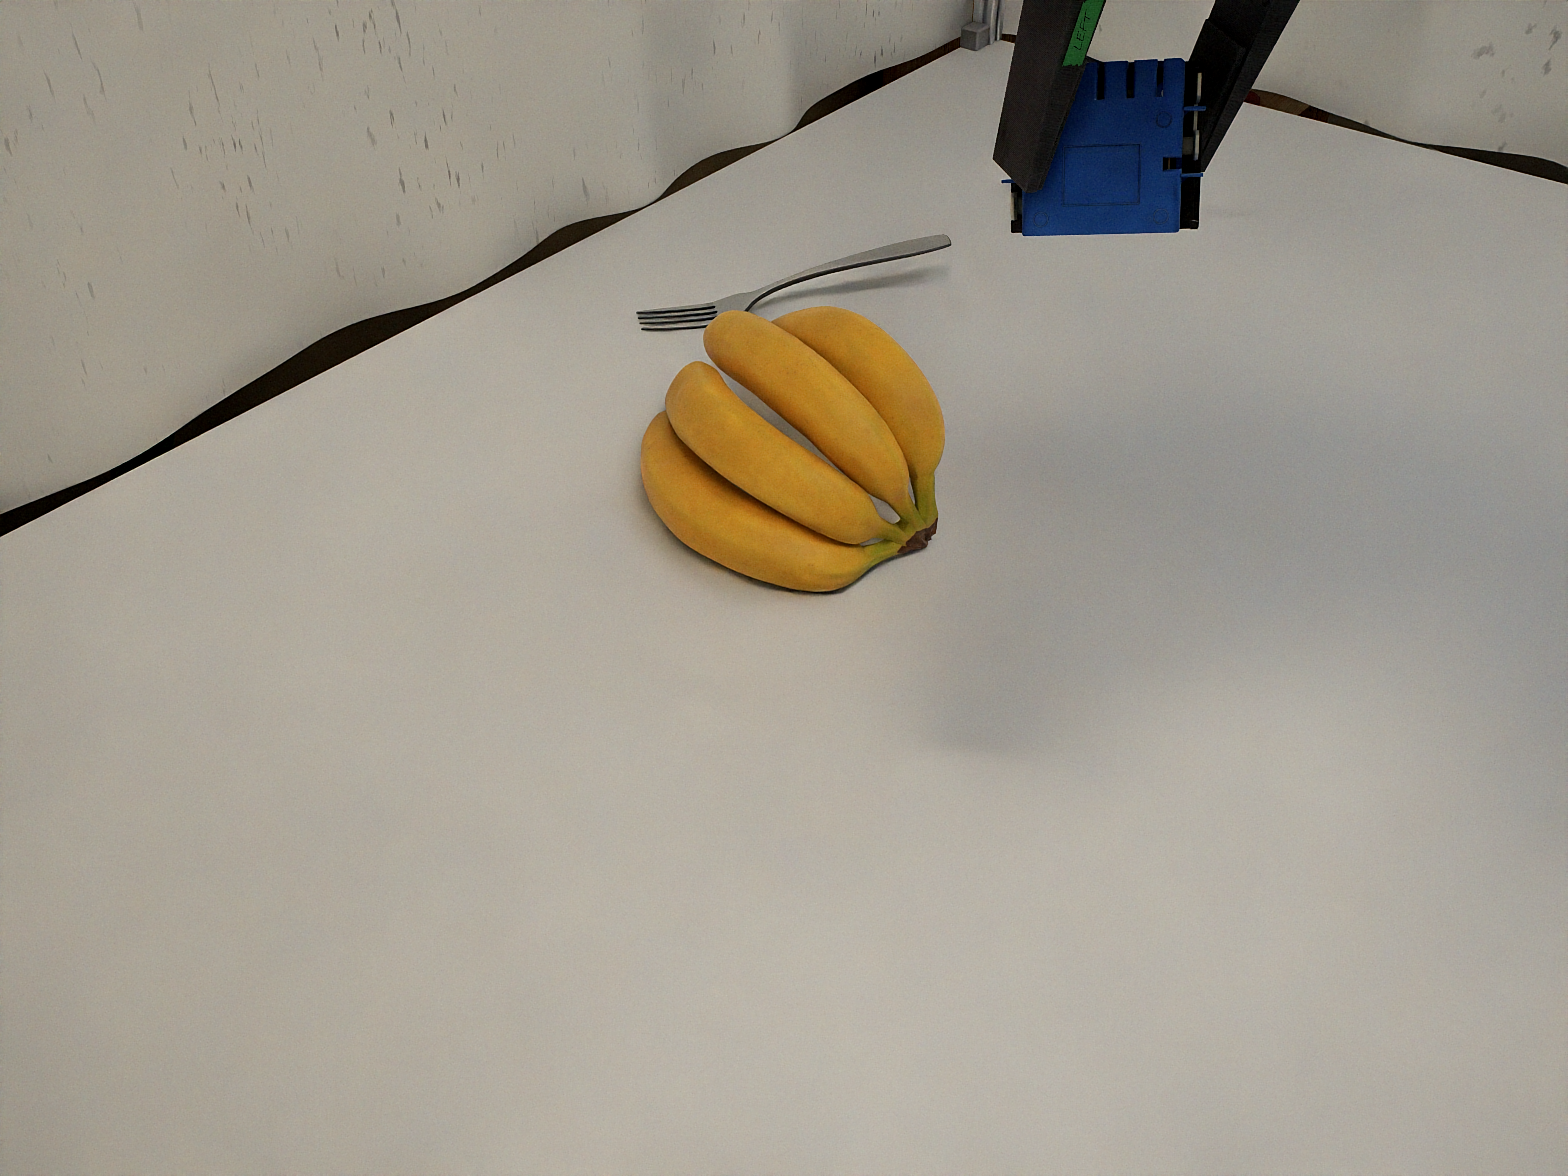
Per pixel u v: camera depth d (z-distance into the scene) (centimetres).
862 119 117.6
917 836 60.6
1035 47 32.1
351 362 89.1
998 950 56.3
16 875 59.0
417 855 59.8
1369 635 70.2
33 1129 50.5
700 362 77.4
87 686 67.3
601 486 79.3
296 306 88.5
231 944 56.4
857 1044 53.1
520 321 92.9
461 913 57.6
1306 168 110.6
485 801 62.0
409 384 87.2
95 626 70.5
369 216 89.5
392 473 80.2
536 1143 50.2
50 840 60.4
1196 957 56.0
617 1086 51.8
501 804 61.9
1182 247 100.8
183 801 62.0
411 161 89.1
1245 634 70.2
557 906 57.8
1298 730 65.3
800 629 70.4
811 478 69.8
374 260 91.2
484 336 91.5
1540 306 94.6
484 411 85.0
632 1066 52.4
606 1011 54.2
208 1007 54.3
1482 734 65.1
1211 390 86.8
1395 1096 51.6
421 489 79.1
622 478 79.9
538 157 98.2
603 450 81.9
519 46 93.1
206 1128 50.6
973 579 73.3
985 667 68.4
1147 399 86.1
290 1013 54.1
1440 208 105.5
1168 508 77.9
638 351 90.1
